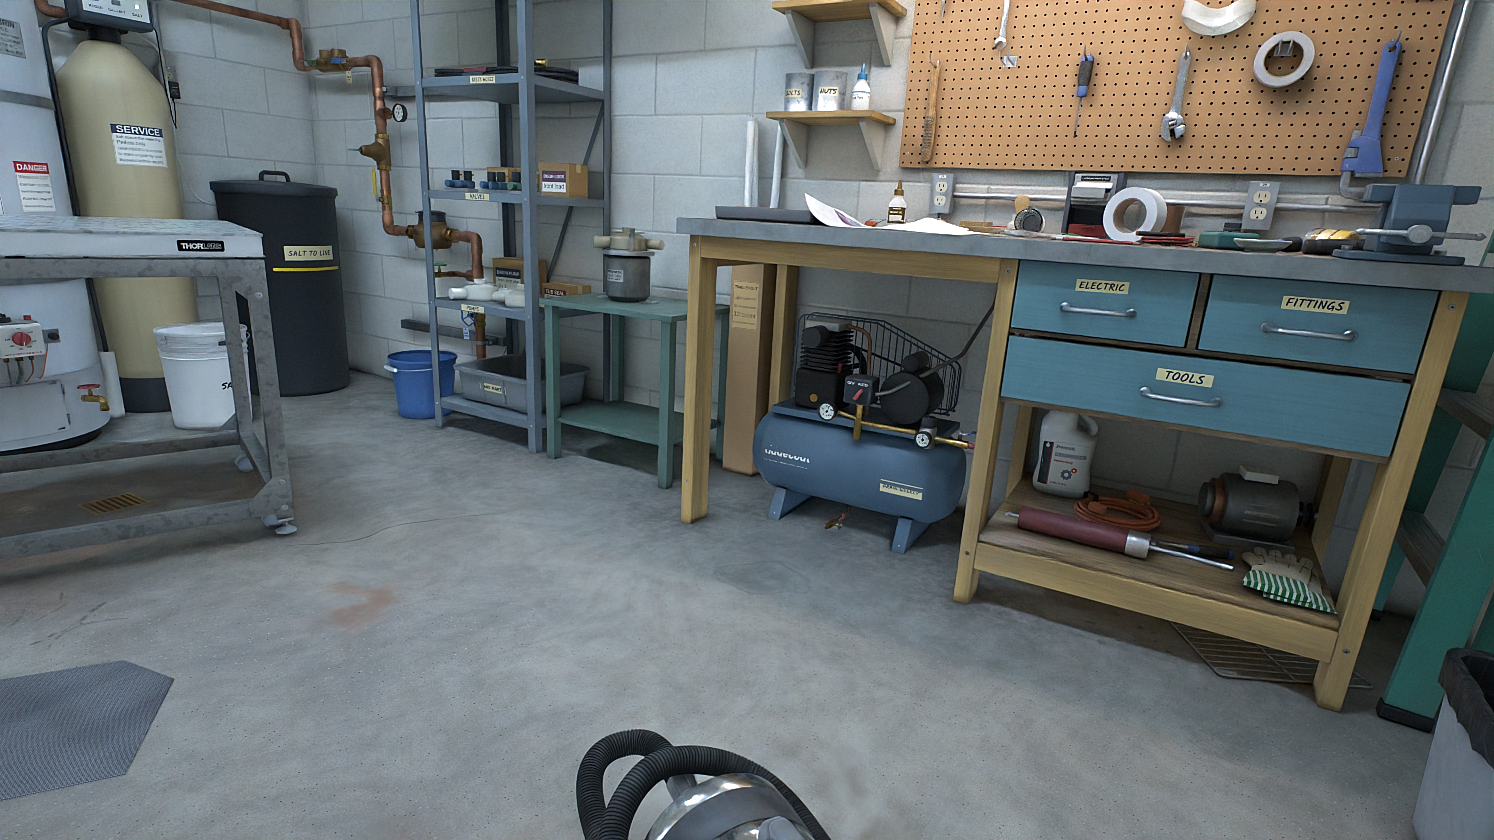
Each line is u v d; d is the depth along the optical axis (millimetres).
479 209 3290
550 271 3148
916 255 1761
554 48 2910
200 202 3383
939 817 1205
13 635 1546
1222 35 1867
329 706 1386
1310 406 1444
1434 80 1712
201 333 3019
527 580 1884
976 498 1812
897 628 1756
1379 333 1370
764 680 1534
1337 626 1507
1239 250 1570
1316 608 1533
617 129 2844
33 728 1287
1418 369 1356
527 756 1289
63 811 1126
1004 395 1726
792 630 1724
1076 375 1640
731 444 2721
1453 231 1749
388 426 3061
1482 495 1386
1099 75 2015
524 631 1661
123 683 1414
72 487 2294
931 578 2012
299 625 1637
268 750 1270
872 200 2415
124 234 1681
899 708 1469
